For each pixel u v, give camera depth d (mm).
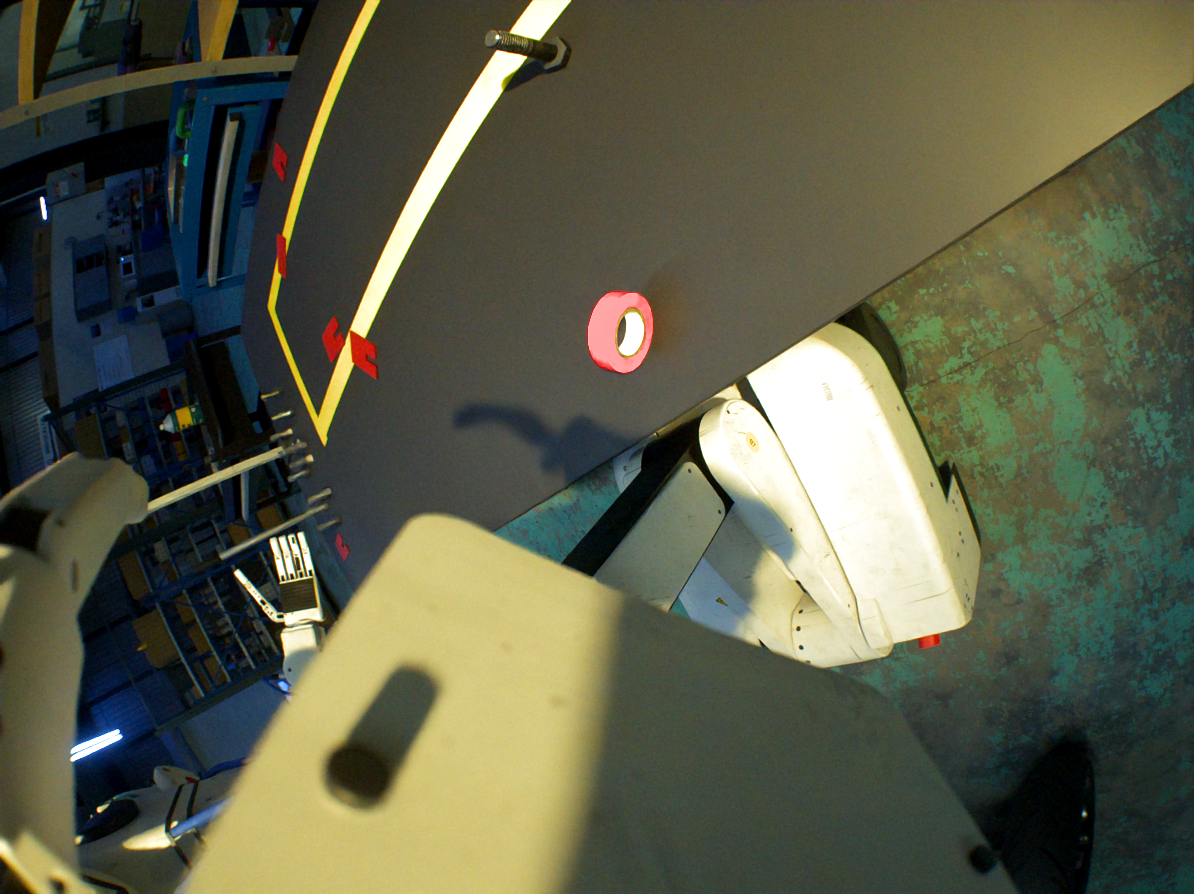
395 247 552
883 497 655
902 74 201
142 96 2514
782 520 673
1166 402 536
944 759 1065
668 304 358
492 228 442
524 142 384
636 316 360
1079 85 134
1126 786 641
